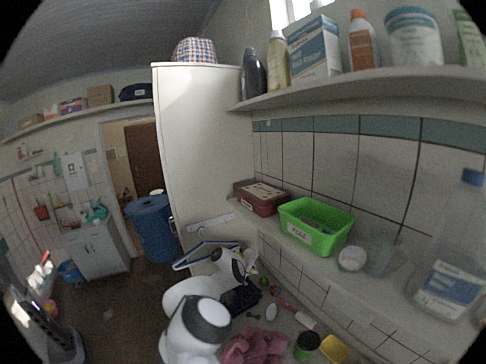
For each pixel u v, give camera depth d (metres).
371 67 0.241
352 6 0.248
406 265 0.271
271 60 0.458
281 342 0.476
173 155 0.644
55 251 1.383
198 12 0.889
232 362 0.404
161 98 0.560
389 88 0.221
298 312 0.610
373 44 0.220
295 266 0.726
